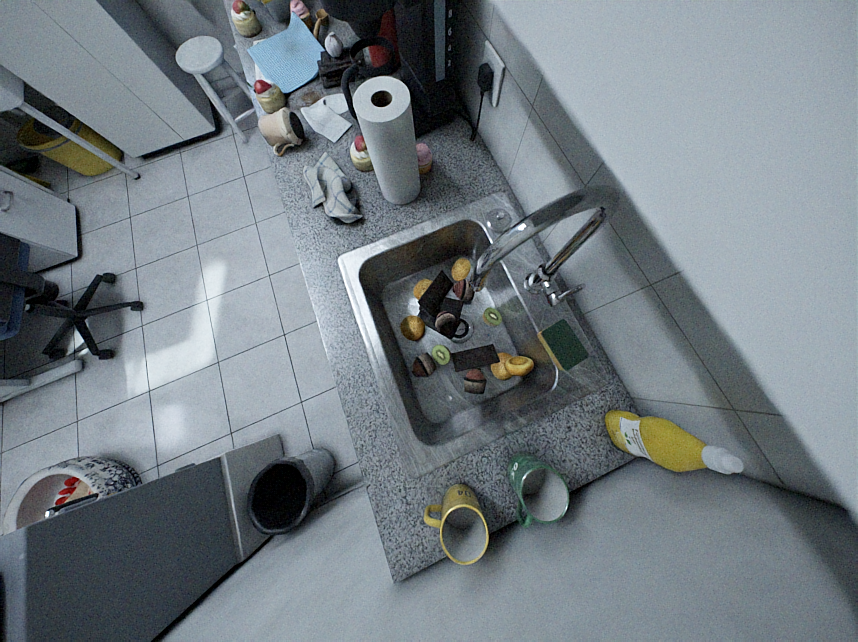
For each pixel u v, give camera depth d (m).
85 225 1.737
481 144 0.728
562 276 0.621
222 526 0.936
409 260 0.734
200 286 1.607
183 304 1.579
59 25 1.229
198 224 1.721
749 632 0.232
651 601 0.287
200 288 1.604
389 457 0.531
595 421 0.540
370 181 0.704
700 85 0.053
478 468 0.522
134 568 0.681
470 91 0.699
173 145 1.872
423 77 0.620
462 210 0.671
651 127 0.065
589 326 0.591
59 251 1.572
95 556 0.626
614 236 0.435
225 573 0.888
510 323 0.720
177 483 0.852
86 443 1.389
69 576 0.579
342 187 0.636
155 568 0.721
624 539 0.373
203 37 1.541
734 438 0.371
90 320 1.566
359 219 0.675
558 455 0.525
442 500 0.497
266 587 0.702
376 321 0.625
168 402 1.434
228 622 0.619
